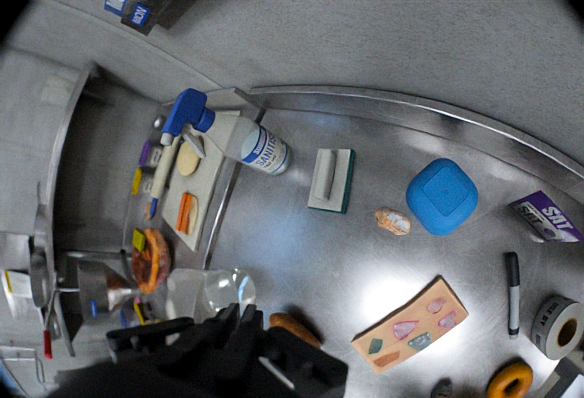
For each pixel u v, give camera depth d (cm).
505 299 17.1
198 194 56.4
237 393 5.0
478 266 20.6
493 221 20.2
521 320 14.5
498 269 18.7
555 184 13.2
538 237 15.3
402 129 29.0
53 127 36.1
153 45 25.2
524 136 13.4
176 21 18.2
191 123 24.3
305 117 39.3
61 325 37.0
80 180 55.7
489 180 21.0
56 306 36.1
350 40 17.5
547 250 14.0
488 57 9.4
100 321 73.8
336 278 31.8
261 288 39.2
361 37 16.3
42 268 34.6
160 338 8.1
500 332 16.2
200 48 26.3
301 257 35.6
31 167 31.3
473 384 15.9
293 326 29.9
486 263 20.0
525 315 14.3
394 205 28.7
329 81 28.4
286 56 24.9
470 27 7.9
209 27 20.0
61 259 42.7
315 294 33.2
